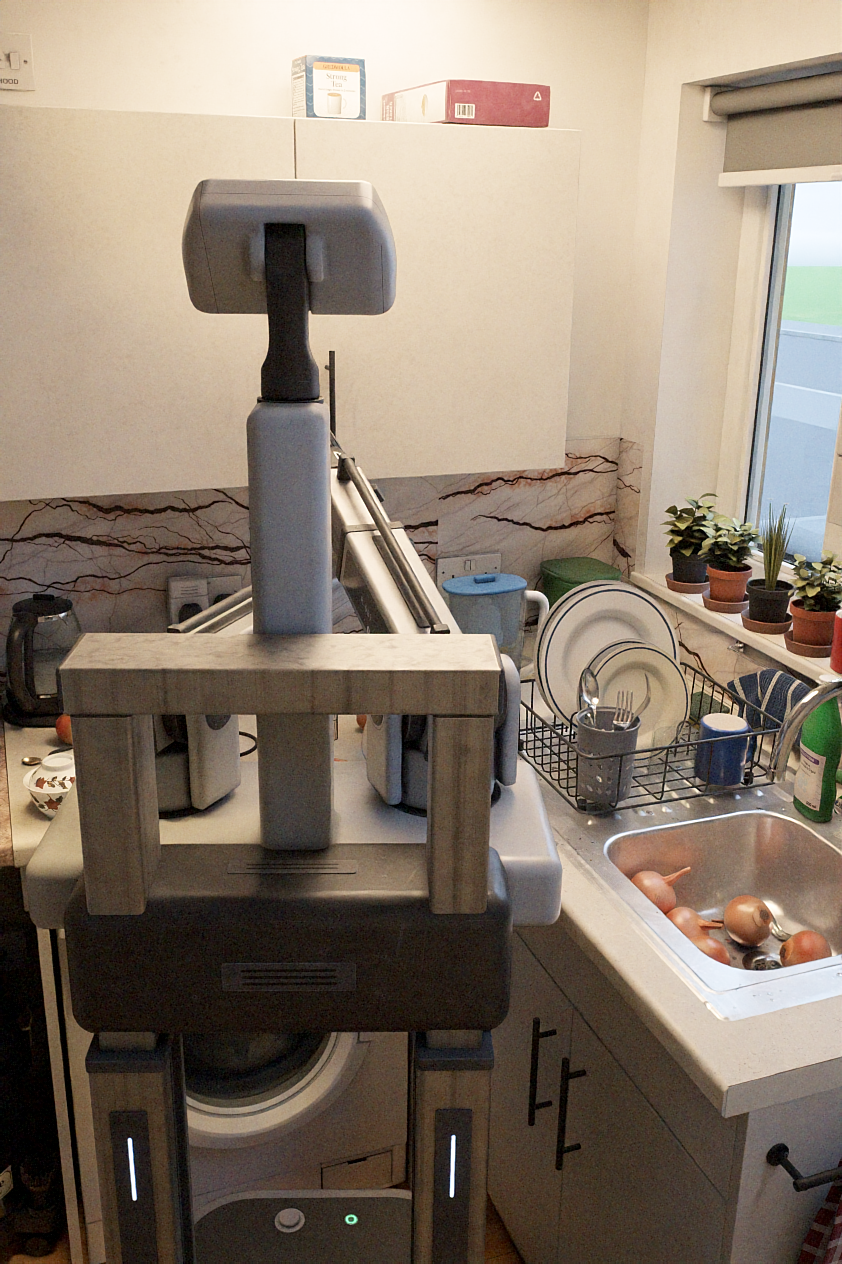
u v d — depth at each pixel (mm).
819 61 1897
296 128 1815
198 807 1385
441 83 1901
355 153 1856
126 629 2303
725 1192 1327
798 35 1888
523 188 1966
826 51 1831
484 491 2475
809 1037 1319
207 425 1908
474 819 1175
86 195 1743
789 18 1904
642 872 1769
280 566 1199
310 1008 1235
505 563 2545
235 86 2071
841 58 1862
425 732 1375
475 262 1977
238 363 1894
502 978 1237
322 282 1197
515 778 1455
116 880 1186
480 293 1997
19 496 1842
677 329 2358
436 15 2150
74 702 1119
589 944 1511
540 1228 1861
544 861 1310
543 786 1926
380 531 1557
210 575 2328
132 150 1746
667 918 1553
